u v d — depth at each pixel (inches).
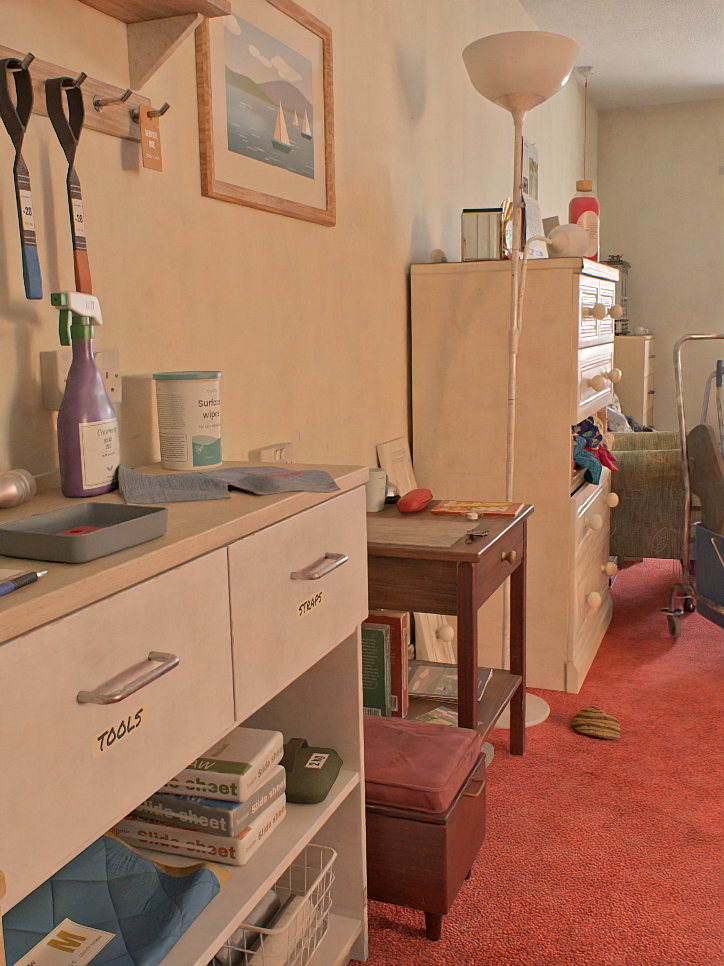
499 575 82.30
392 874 65.74
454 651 114.58
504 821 82.19
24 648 31.40
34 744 32.04
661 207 237.07
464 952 65.26
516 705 93.75
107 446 51.35
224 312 72.19
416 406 111.44
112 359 57.58
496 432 108.46
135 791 37.62
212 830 51.26
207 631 42.28
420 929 67.83
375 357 102.03
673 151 234.06
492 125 143.52
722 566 115.80
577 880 73.34
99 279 58.13
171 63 64.34
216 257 70.78
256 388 77.41
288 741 63.89
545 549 108.54
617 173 239.54
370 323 100.27
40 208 53.06
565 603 108.68
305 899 57.83
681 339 124.29
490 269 105.54
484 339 107.27
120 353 60.38
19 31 51.00
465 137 130.39
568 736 98.64
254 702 46.72
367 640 80.12
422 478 112.58
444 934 67.22
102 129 56.82
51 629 32.60
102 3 55.71
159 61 59.29
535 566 109.28
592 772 90.71
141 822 53.24
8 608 30.67
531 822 81.93
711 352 238.16
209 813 51.17
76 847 34.34
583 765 92.17
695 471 123.96
